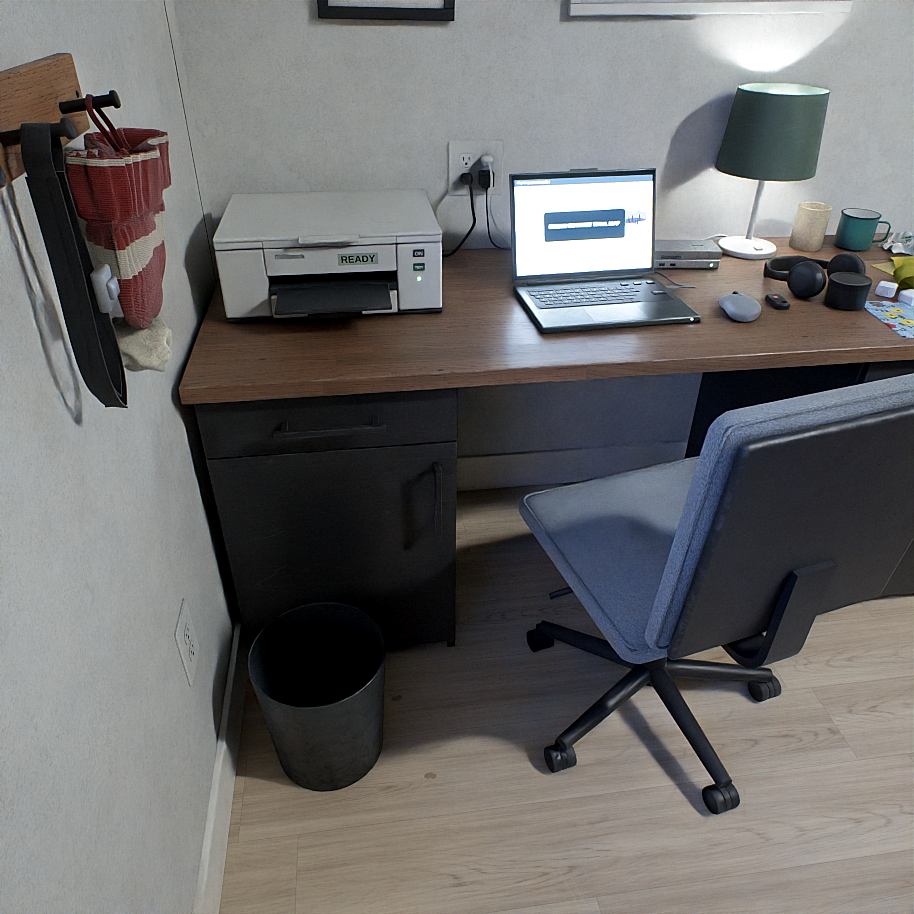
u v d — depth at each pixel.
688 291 1.578
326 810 1.383
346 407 1.302
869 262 1.741
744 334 1.395
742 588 1.014
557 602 1.838
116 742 0.864
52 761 0.697
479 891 1.264
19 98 0.686
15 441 0.671
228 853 1.315
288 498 1.393
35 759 0.664
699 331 1.405
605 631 1.179
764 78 1.698
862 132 1.800
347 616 1.452
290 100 1.586
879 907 1.246
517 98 1.648
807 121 1.555
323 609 1.451
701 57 1.654
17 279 0.699
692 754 1.486
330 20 1.515
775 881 1.281
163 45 1.348
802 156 1.590
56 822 0.696
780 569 1.018
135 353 0.913
